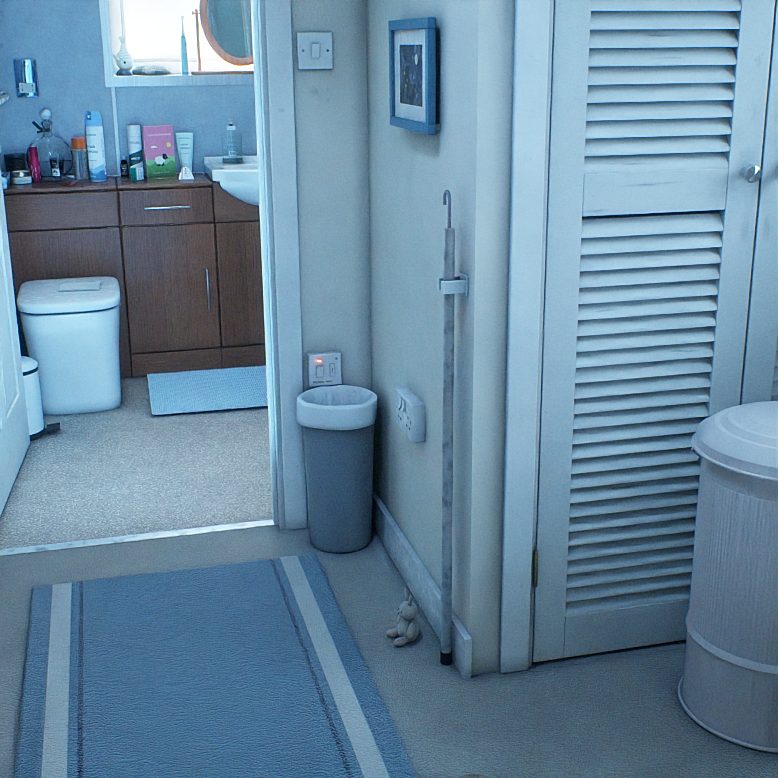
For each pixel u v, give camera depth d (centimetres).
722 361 227.4
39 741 211.1
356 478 284.2
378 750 207.4
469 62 201.6
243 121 462.8
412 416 249.3
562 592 233.4
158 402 407.8
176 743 210.4
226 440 374.2
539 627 234.4
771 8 208.4
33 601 264.7
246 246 442.1
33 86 438.2
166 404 407.3
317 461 282.8
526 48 197.3
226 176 430.8
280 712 219.9
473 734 213.5
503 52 197.9
